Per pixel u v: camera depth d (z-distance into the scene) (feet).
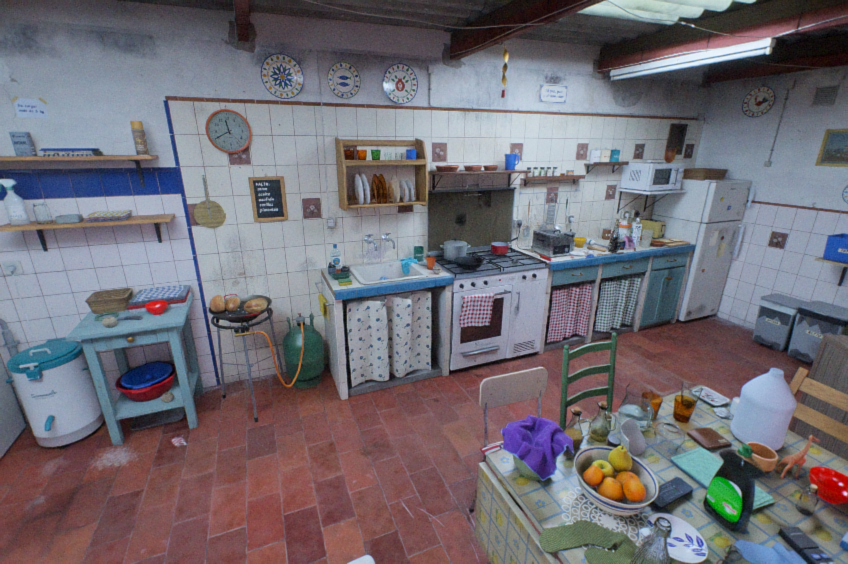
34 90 7.419
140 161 8.356
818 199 11.666
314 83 9.164
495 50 10.568
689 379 10.741
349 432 8.724
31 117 7.508
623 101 12.665
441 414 9.315
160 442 8.412
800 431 8.061
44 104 7.522
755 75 12.370
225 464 7.842
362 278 9.603
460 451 8.195
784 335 12.032
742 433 4.964
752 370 11.180
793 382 6.064
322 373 10.961
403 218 11.005
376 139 10.080
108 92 7.829
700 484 4.380
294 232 9.996
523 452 4.214
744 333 13.381
